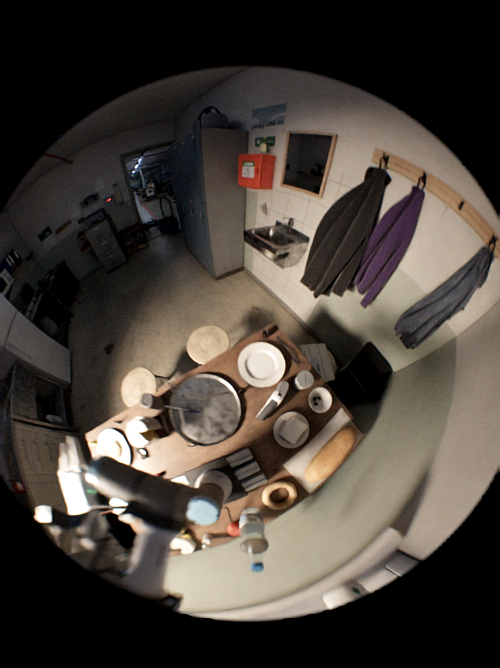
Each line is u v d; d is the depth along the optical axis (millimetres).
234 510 395
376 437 517
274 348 716
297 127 349
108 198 1328
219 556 241
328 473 411
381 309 825
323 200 707
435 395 348
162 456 484
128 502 109
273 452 522
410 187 239
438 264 356
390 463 314
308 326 1618
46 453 388
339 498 342
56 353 1054
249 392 637
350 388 955
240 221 1447
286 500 407
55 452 495
